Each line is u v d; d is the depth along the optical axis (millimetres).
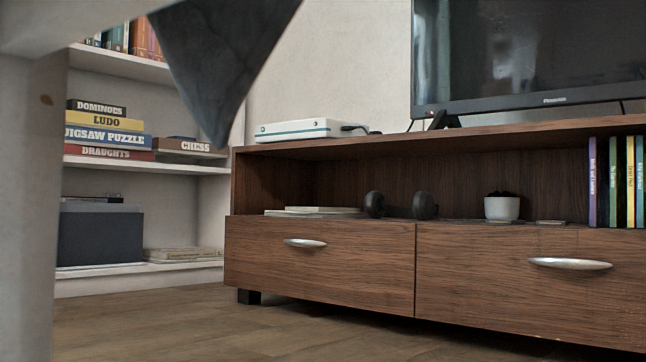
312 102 1972
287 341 1182
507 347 1156
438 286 1167
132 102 2083
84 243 1744
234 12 248
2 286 240
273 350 1105
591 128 1018
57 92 259
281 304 1622
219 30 255
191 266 1959
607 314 949
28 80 249
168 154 2056
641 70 1066
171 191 2208
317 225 1395
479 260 1110
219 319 1391
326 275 1368
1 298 240
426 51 1388
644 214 978
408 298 1213
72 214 1716
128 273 1786
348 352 1102
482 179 1502
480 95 1288
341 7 1906
